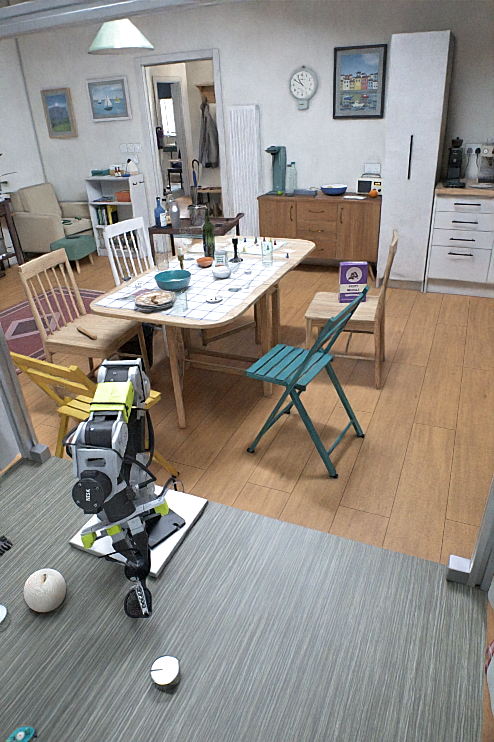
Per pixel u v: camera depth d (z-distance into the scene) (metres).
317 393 2.993
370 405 2.850
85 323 2.958
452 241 4.081
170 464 2.472
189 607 0.939
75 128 5.639
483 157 4.008
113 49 2.564
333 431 2.648
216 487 2.309
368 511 2.127
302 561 1.023
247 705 0.775
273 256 2.997
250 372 2.339
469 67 3.923
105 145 5.606
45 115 5.703
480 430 2.586
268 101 4.683
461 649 0.835
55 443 2.671
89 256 5.578
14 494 1.242
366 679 0.801
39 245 5.716
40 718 0.766
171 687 0.799
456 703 0.758
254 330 3.848
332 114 4.515
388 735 0.724
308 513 2.135
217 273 2.625
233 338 3.738
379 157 4.530
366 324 2.822
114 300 2.458
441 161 4.297
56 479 1.287
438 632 0.866
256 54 4.523
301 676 0.812
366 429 2.649
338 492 2.239
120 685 0.811
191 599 0.955
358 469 2.370
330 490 2.254
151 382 3.177
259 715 0.761
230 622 0.908
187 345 3.276
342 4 4.064
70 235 5.513
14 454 1.370
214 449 2.562
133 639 0.885
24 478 1.296
